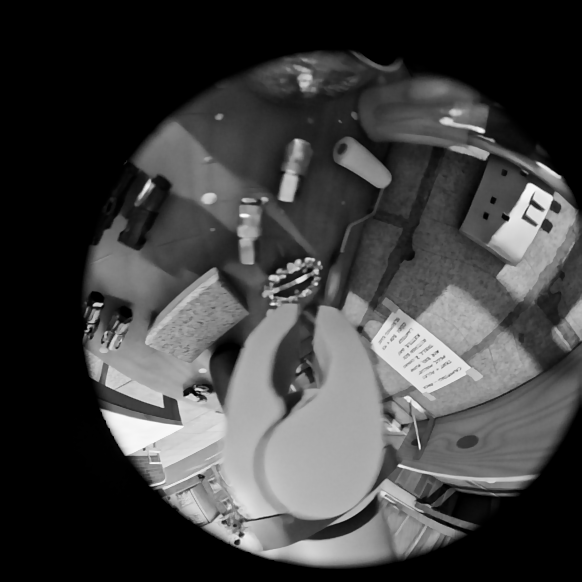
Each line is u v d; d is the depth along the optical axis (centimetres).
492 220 7.3
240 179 6.4
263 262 13.7
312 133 6.5
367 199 18.0
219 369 11.8
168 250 5.2
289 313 8.7
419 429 26.2
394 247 20.8
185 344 8.2
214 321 10.2
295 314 8.7
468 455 8.8
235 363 13.3
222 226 8.0
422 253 17.9
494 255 10.1
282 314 8.4
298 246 16.0
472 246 12.0
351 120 6.6
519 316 9.1
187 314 7.5
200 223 6.3
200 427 120.8
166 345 6.3
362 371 5.9
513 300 9.5
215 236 8.0
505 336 11.2
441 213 13.2
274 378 5.5
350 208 17.3
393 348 28.7
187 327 7.9
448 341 19.1
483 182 5.9
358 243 25.6
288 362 8.8
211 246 8.3
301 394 5.5
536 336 7.1
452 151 7.2
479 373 15.3
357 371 5.8
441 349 20.3
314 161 9.1
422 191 13.4
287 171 7.3
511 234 6.2
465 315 15.8
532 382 6.8
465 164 7.2
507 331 10.9
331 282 23.5
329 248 20.2
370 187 16.5
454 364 18.8
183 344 8.0
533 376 7.1
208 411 124.0
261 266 13.9
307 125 5.6
